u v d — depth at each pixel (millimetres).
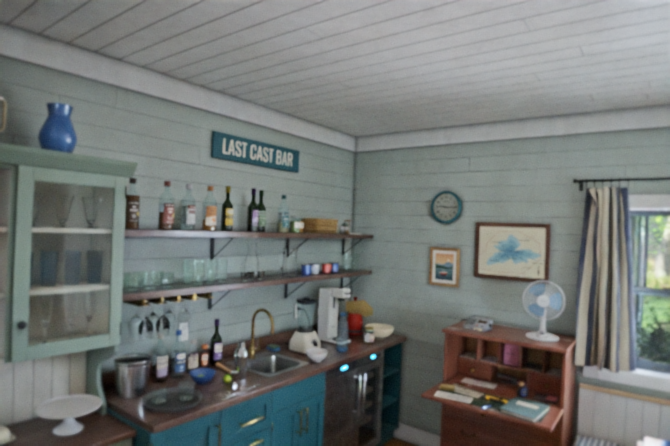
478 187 3583
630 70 2281
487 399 2890
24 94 2081
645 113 2893
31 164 1816
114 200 2106
